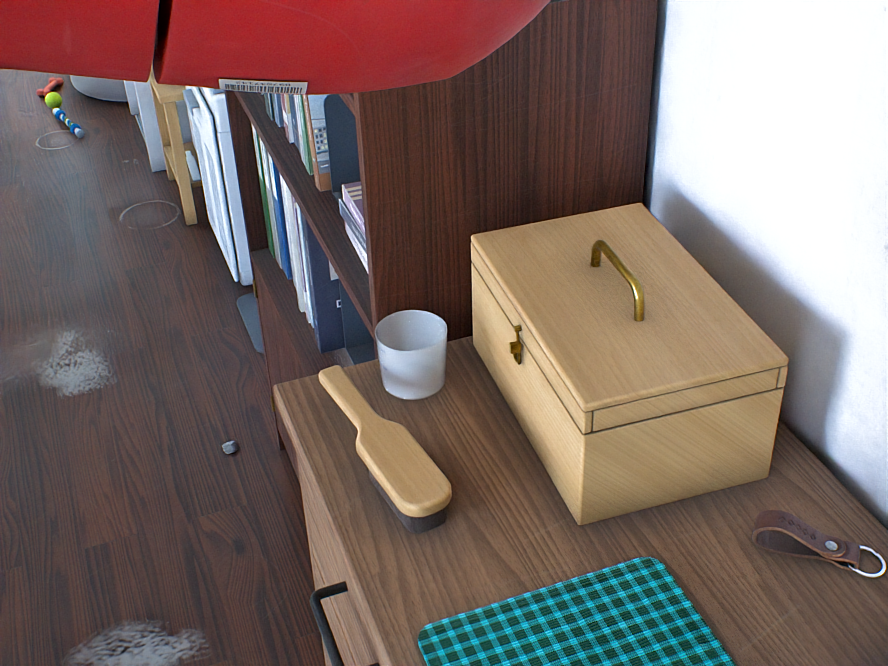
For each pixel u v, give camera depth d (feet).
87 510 6.984
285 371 6.286
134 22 0.607
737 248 3.535
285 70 0.665
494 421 3.477
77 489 7.138
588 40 3.549
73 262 9.315
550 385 3.097
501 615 2.857
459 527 3.122
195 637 6.169
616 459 3.010
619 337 3.095
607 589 2.914
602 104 3.695
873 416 3.085
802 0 2.965
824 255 3.125
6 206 10.108
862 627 2.808
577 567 2.992
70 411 7.763
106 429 7.598
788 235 3.263
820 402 3.305
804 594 2.897
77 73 0.678
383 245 3.689
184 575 6.531
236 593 6.410
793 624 2.821
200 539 6.756
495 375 3.605
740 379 2.985
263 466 7.253
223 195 8.423
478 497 3.214
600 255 3.359
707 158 3.579
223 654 6.072
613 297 3.251
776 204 3.283
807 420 3.390
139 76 0.677
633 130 3.793
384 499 3.219
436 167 3.601
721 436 3.085
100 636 6.197
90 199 10.165
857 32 2.795
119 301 8.831
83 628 6.246
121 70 0.664
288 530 6.791
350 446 3.406
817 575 2.946
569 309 3.209
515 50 3.478
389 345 3.917
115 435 7.545
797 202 3.186
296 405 3.570
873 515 3.190
